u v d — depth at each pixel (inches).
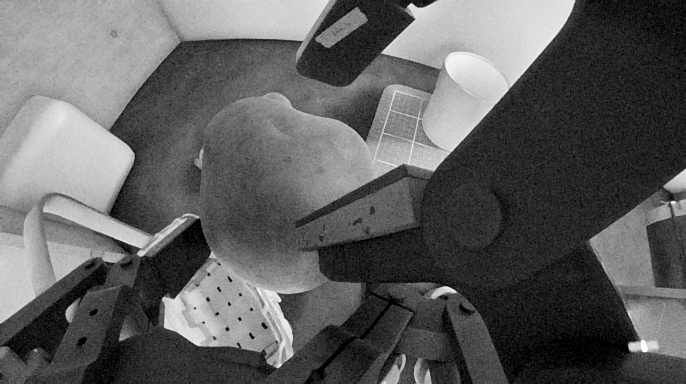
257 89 15.29
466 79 11.61
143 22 13.79
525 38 10.43
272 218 2.49
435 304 2.21
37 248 2.27
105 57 11.86
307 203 2.59
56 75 8.46
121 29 12.08
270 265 2.66
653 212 5.85
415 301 2.05
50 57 7.55
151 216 11.87
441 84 10.10
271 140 2.62
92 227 4.67
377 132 13.59
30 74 6.66
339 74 2.85
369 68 15.88
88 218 4.44
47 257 2.31
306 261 2.74
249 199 2.47
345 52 2.48
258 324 9.81
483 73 10.55
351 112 14.31
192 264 3.37
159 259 2.56
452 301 2.00
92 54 10.62
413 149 13.19
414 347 2.04
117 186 11.76
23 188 5.34
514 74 13.30
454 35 12.74
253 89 15.31
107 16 10.30
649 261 10.00
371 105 14.52
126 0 11.09
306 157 2.68
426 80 15.52
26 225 2.37
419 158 12.98
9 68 5.27
